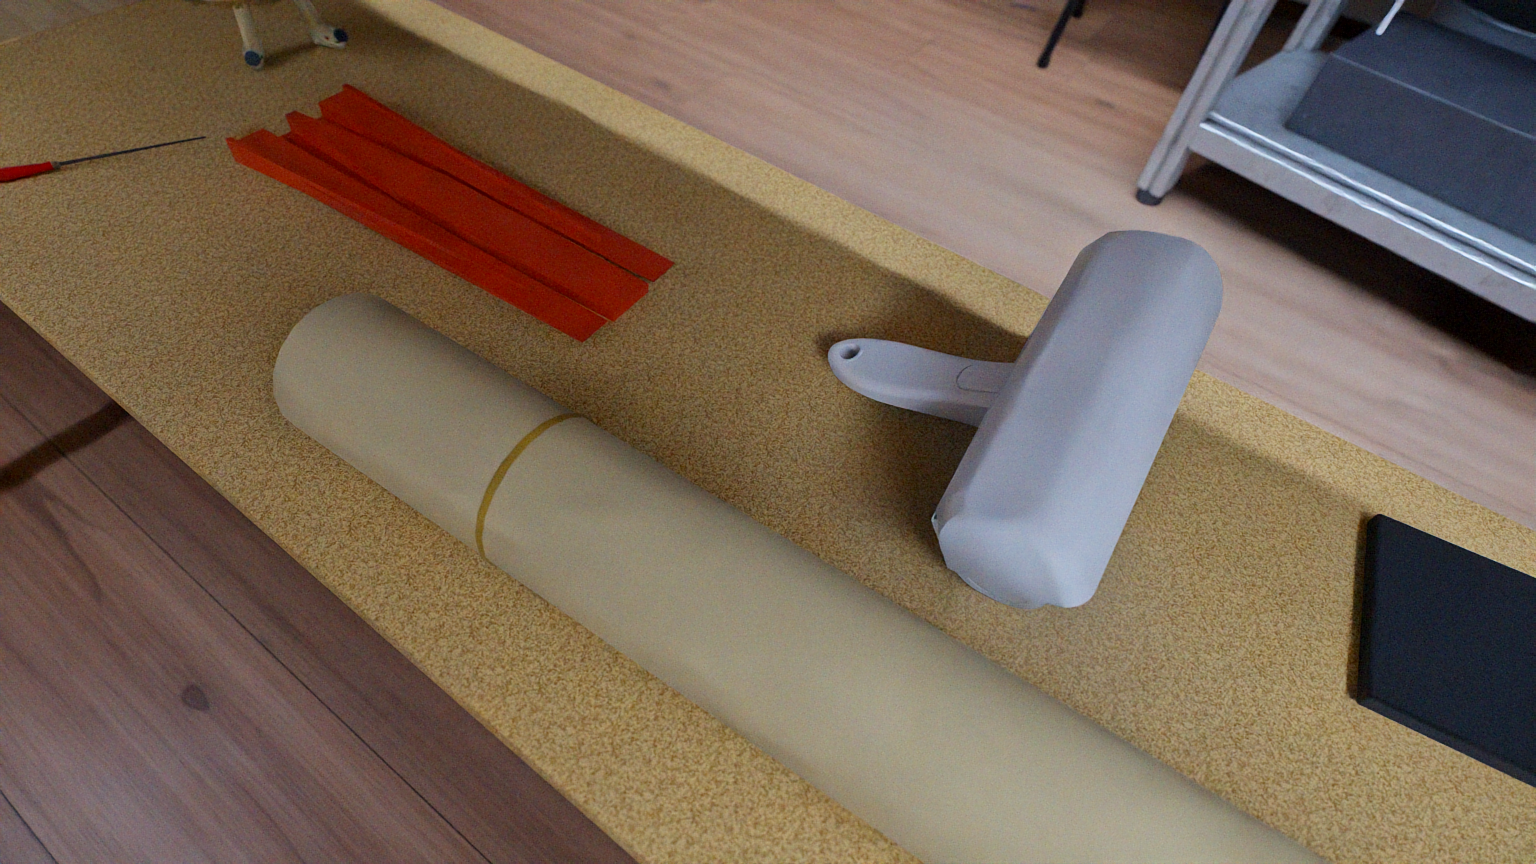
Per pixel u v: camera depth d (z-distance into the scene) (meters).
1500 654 0.371
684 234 0.536
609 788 0.314
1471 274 0.977
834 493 0.412
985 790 0.259
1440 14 1.233
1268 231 1.220
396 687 0.686
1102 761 0.263
